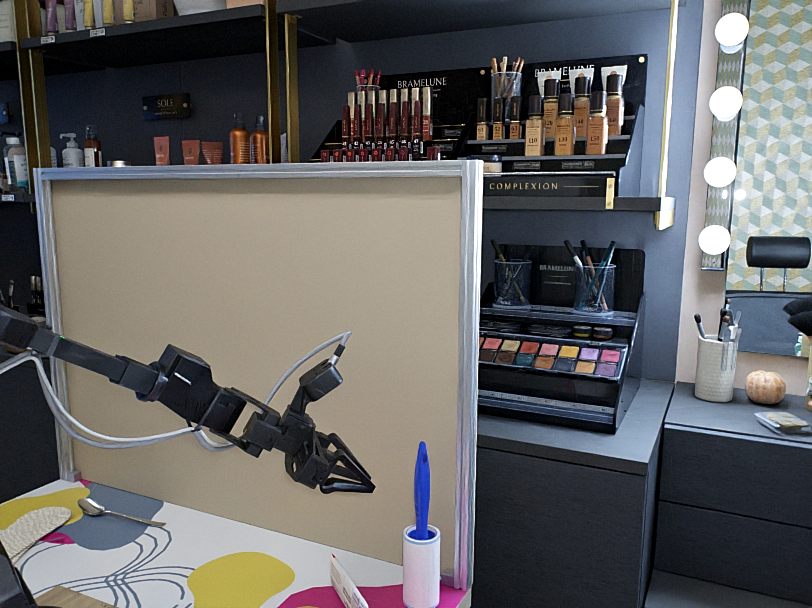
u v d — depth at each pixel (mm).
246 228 1032
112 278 1177
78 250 1204
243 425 1095
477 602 1095
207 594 925
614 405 1093
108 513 1158
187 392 748
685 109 1264
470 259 858
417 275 917
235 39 1522
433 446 946
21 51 1664
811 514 1018
